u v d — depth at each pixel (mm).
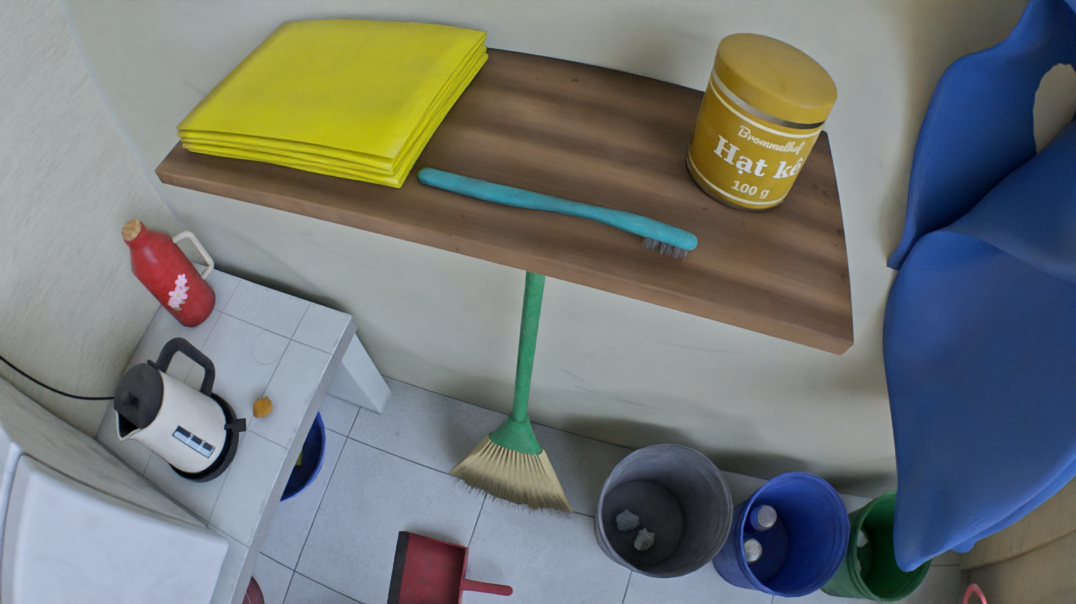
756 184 295
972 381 449
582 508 1175
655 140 354
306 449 1227
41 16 381
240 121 322
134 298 863
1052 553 577
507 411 1280
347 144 303
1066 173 207
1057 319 294
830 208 327
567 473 1222
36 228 551
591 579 1081
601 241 303
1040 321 324
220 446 755
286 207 331
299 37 387
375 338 1129
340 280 927
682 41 363
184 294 845
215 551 619
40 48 418
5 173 438
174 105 602
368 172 316
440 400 1319
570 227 309
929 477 492
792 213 322
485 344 968
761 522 1038
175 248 801
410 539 1119
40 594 239
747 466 1152
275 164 340
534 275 599
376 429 1270
